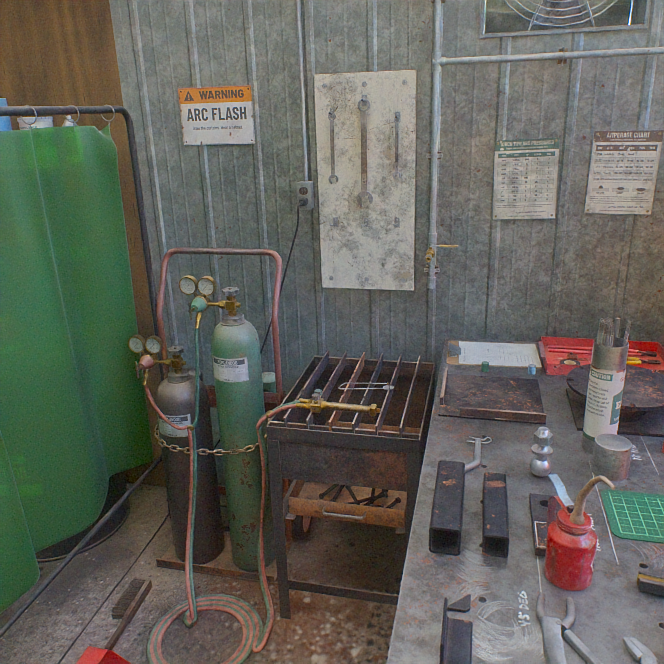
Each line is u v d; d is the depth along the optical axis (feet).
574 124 6.939
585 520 3.730
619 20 7.127
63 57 8.097
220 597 7.747
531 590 3.797
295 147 7.770
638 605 3.657
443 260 7.805
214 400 8.315
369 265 7.963
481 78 7.012
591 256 7.371
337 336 8.497
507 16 7.365
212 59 7.649
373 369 8.216
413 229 7.675
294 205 8.024
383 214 7.701
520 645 3.416
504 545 4.167
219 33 7.526
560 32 6.650
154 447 9.908
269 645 7.092
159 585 8.054
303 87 7.438
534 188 7.243
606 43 6.615
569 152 7.035
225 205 8.248
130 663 6.790
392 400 8.383
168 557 8.499
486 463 5.151
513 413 5.769
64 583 8.148
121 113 7.740
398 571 8.149
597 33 6.604
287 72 7.490
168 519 9.359
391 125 7.326
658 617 3.567
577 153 7.036
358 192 7.683
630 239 7.190
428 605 3.711
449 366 7.080
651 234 7.135
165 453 7.840
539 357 7.239
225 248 7.902
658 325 7.454
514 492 4.755
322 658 6.900
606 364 4.927
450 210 7.579
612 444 4.838
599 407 5.061
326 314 8.429
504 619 3.592
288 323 8.610
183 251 8.015
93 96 8.179
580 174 7.102
